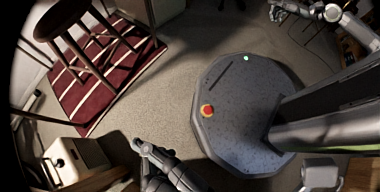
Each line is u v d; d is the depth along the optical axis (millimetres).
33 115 205
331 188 653
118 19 775
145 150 138
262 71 516
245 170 372
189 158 587
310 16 300
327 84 247
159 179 111
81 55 332
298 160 684
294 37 1146
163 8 691
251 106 450
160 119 621
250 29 992
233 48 866
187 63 753
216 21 939
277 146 376
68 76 563
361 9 1102
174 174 115
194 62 764
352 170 668
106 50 673
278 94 494
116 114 580
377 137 87
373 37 154
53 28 195
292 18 1339
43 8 295
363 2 973
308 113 271
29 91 430
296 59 1006
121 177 414
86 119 524
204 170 579
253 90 474
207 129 394
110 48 683
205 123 399
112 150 520
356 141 126
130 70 664
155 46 710
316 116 236
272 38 1022
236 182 583
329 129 183
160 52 737
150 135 586
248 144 402
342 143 155
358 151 130
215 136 392
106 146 518
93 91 579
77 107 528
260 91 479
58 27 200
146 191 102
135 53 696
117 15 788
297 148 293
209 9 986
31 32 298
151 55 718
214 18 949
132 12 747
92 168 335
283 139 326
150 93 653
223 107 428
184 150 595
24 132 361
